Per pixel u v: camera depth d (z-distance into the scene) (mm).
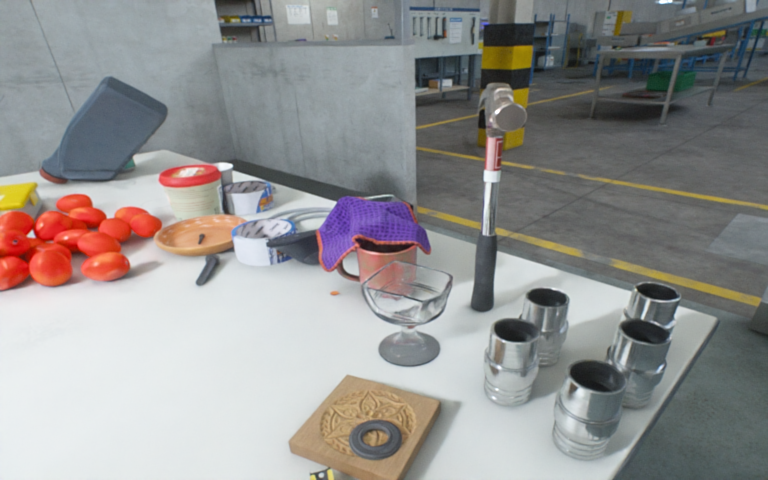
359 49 2377
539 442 413
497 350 427
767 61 13877
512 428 429
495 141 501
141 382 500
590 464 391
